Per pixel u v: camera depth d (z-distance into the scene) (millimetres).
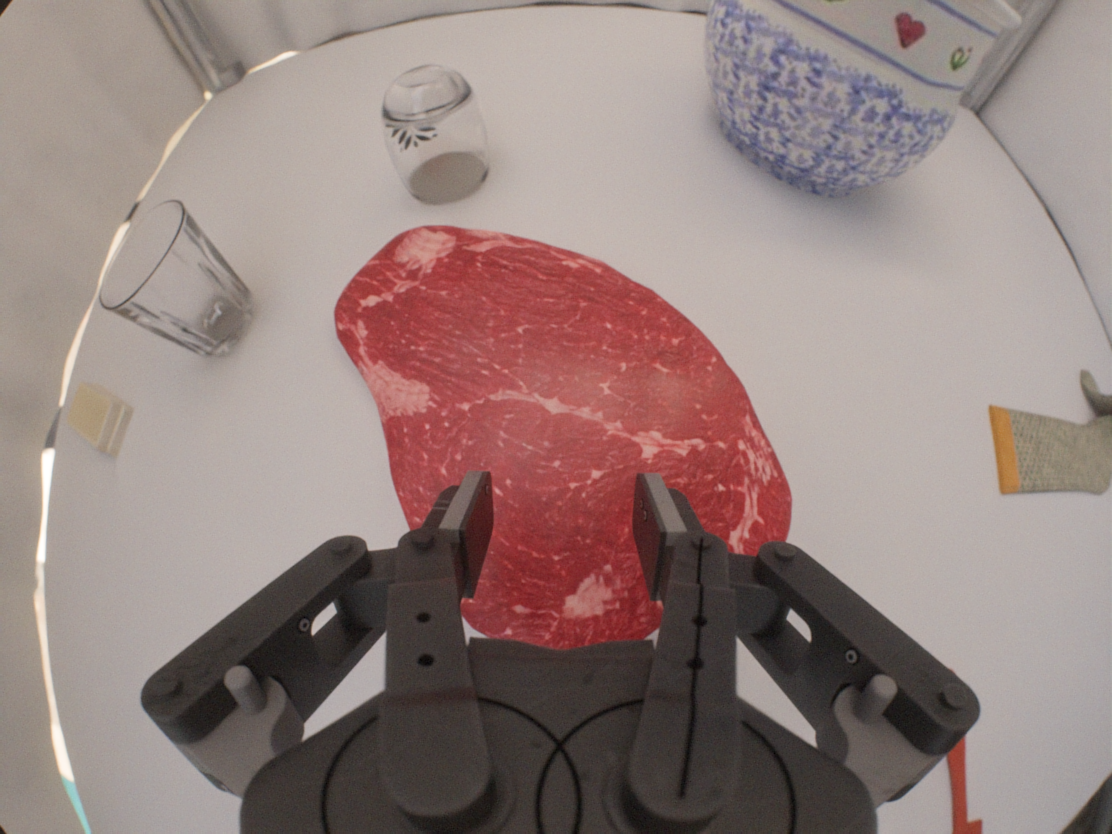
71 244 203
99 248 243
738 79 196
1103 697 123
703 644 53
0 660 94
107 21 135
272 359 217
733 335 222
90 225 226
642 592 167
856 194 265
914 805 133
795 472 199
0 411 144
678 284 231
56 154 154
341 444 203
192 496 192
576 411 191
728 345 220
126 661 155
